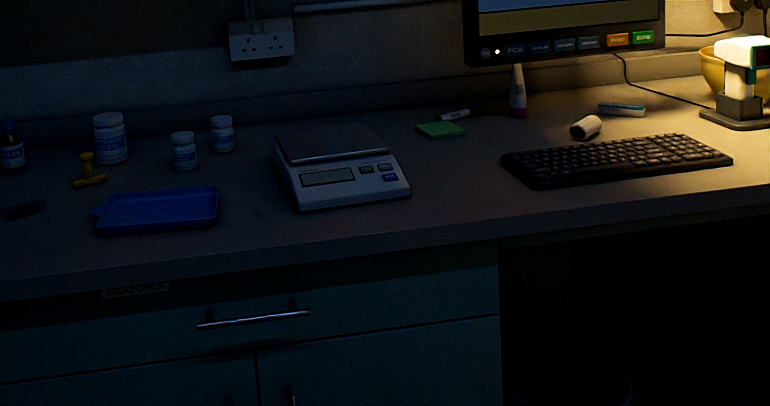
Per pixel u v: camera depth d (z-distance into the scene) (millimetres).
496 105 1613
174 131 1595
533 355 1485
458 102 1658
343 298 1087
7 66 1551
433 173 1247
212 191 1215
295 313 1034
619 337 1758
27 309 1030
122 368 1061
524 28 1392
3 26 1539
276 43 1582
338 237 1037
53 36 1555
